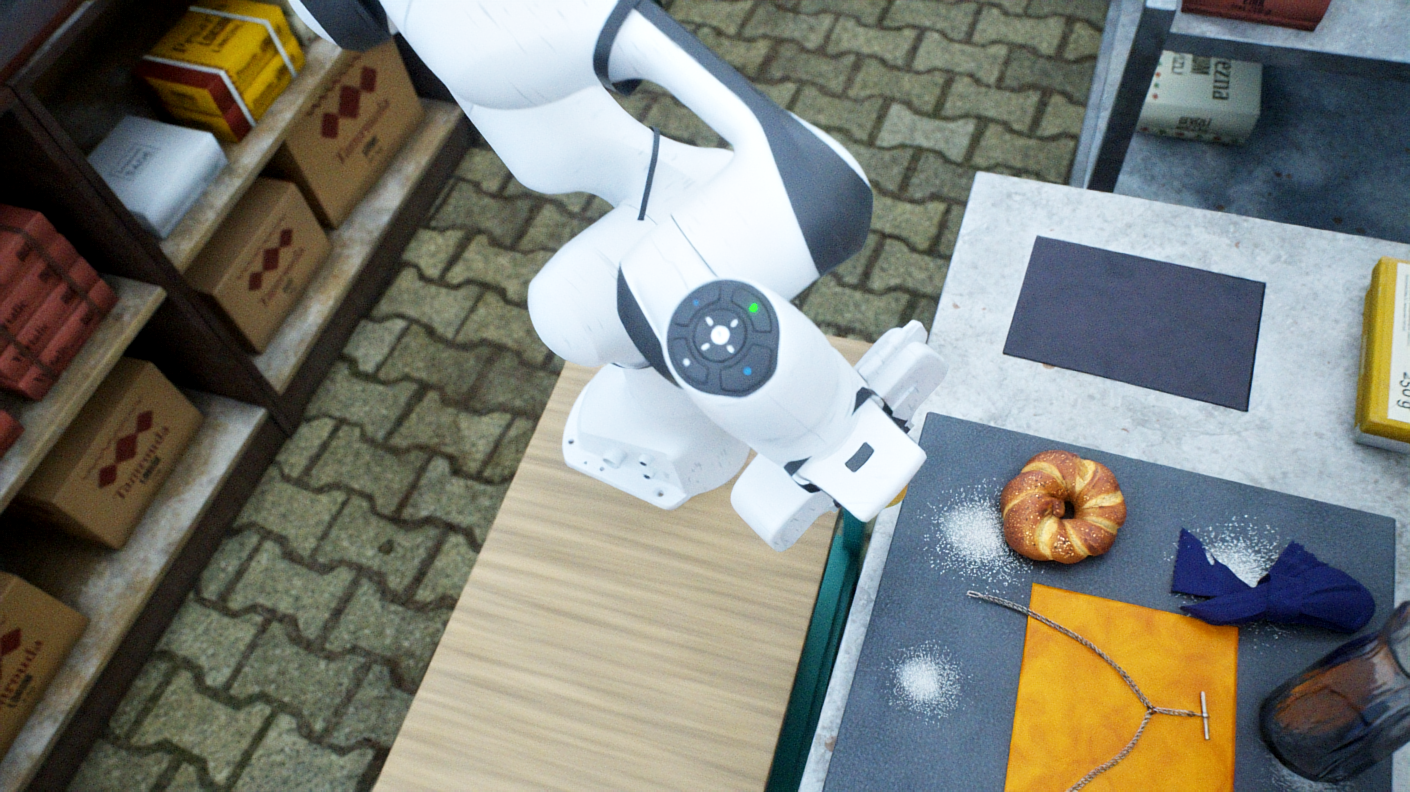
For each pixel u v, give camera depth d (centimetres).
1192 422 100.2
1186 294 108.0
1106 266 110.9
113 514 185.0
